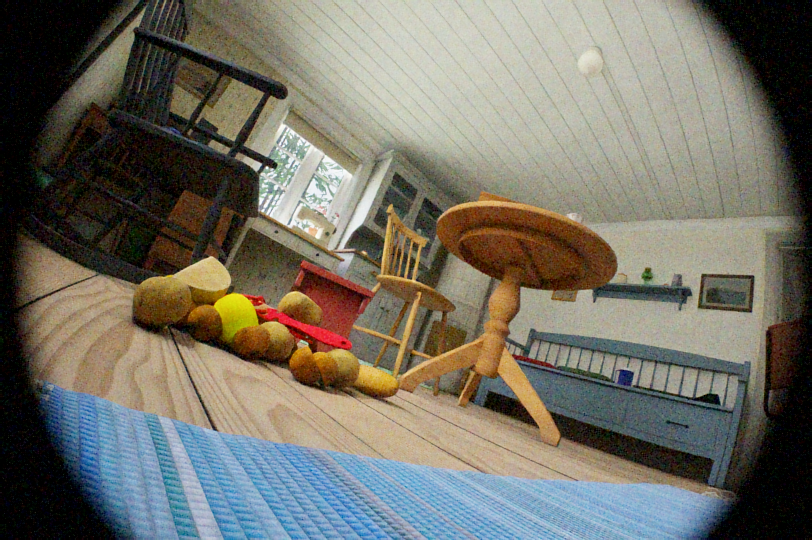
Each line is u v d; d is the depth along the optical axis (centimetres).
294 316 67.6
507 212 124.5
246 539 10.0
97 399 14.4
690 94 185.0
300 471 17.4
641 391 213.0
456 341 357.5
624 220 328.6
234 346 49.9
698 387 235.6
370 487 19.0
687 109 195.1
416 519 16.8
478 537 17.0
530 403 125.5
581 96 221.4
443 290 383.5
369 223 329.2
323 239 299.7
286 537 11.0
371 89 290.4
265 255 298.6
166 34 107.0
